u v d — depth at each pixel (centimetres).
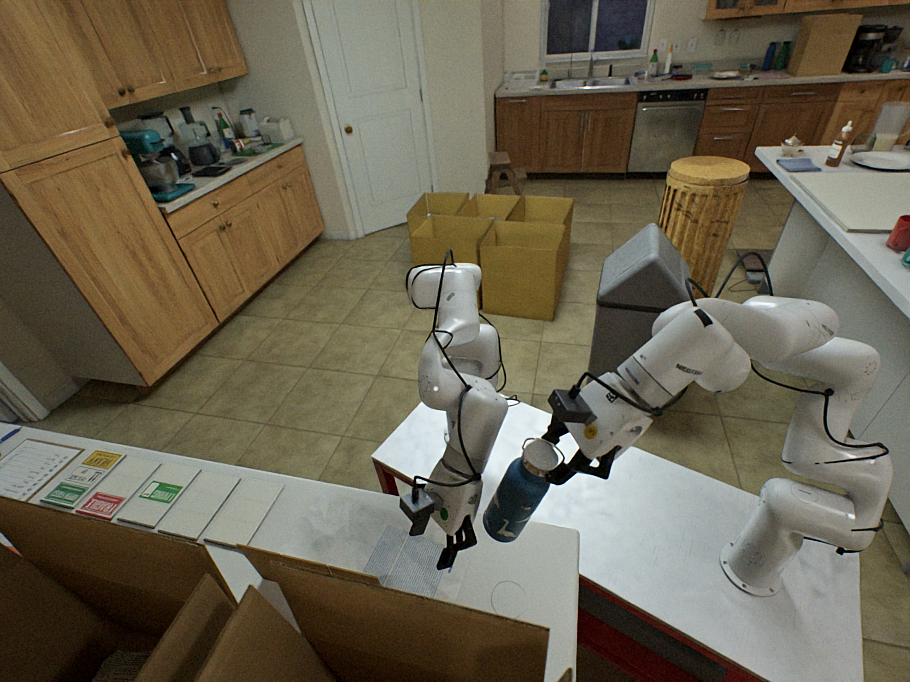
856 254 148.8
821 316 69.1
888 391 165.9
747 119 407.6
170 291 254.1
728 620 93.8
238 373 266.0
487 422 69.9
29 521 60.1
